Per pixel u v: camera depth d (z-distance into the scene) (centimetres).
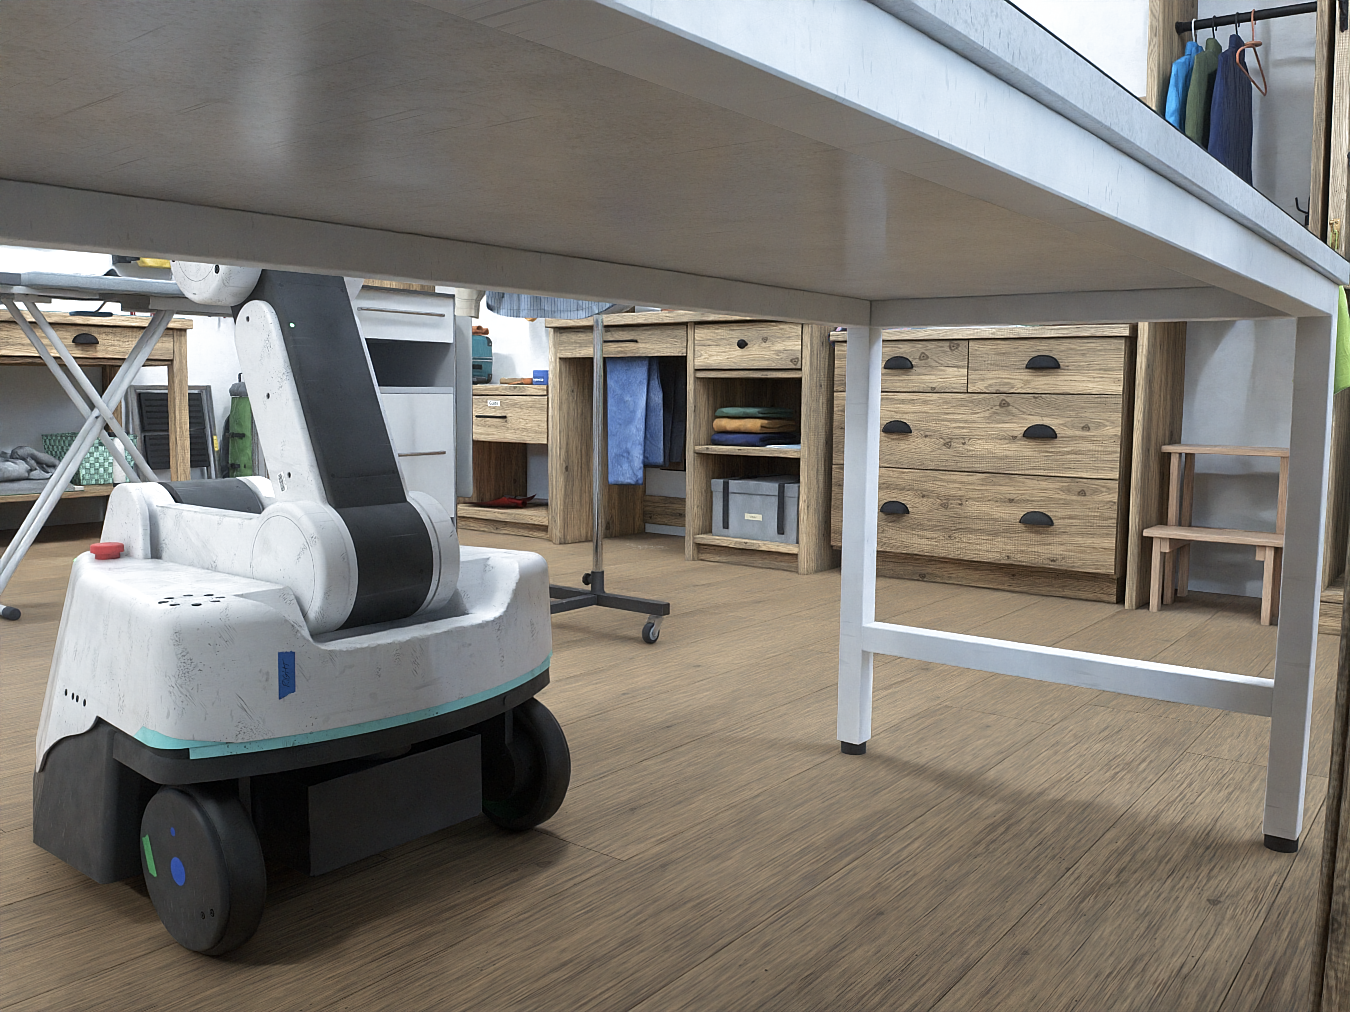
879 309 175.2
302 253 96.5
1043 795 165.5
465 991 109.4
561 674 235.1
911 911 127.7
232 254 91.4
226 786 114.1
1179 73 295.9
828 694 221.4
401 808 130.6
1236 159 302.5
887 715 207.1
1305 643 140.5
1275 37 318.0
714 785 169.2
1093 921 125.1
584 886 133.7
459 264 110.4
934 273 135.6
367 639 121.4
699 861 141.4
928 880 136.1
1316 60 273.9
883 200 85.2
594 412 272.1
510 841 147.0
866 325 175.5
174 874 114.2
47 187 79.5
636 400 412.0
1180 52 316.1
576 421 439.0
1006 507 332.8
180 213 87.6
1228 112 291.2
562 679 231.0
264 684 112.5
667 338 395.4
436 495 325.8
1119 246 77.8
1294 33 314.9
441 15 43.8
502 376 525.3
